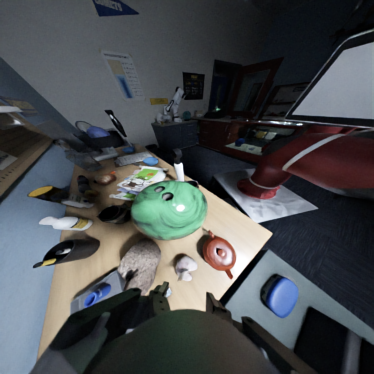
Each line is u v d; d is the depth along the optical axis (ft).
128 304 0.224
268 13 6.444
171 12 4.532
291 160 0.798
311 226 3.431
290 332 0.983
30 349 0.565
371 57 0.558
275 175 1.227
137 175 1.888
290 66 7.536
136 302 0.243
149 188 0.682
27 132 1.755
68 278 0.793
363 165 0.533
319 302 1.120
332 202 4.173
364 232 3.216
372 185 0.526
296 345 0.930
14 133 1.489
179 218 0.549
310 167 0.712
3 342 0.521
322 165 0.658
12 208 0.921
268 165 1.120
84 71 4.436
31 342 0.580
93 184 1.756
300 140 0.755
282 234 3.266
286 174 1.177
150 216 0.543
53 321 0.634
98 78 4.773
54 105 4.662
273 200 1.557
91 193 1.435
